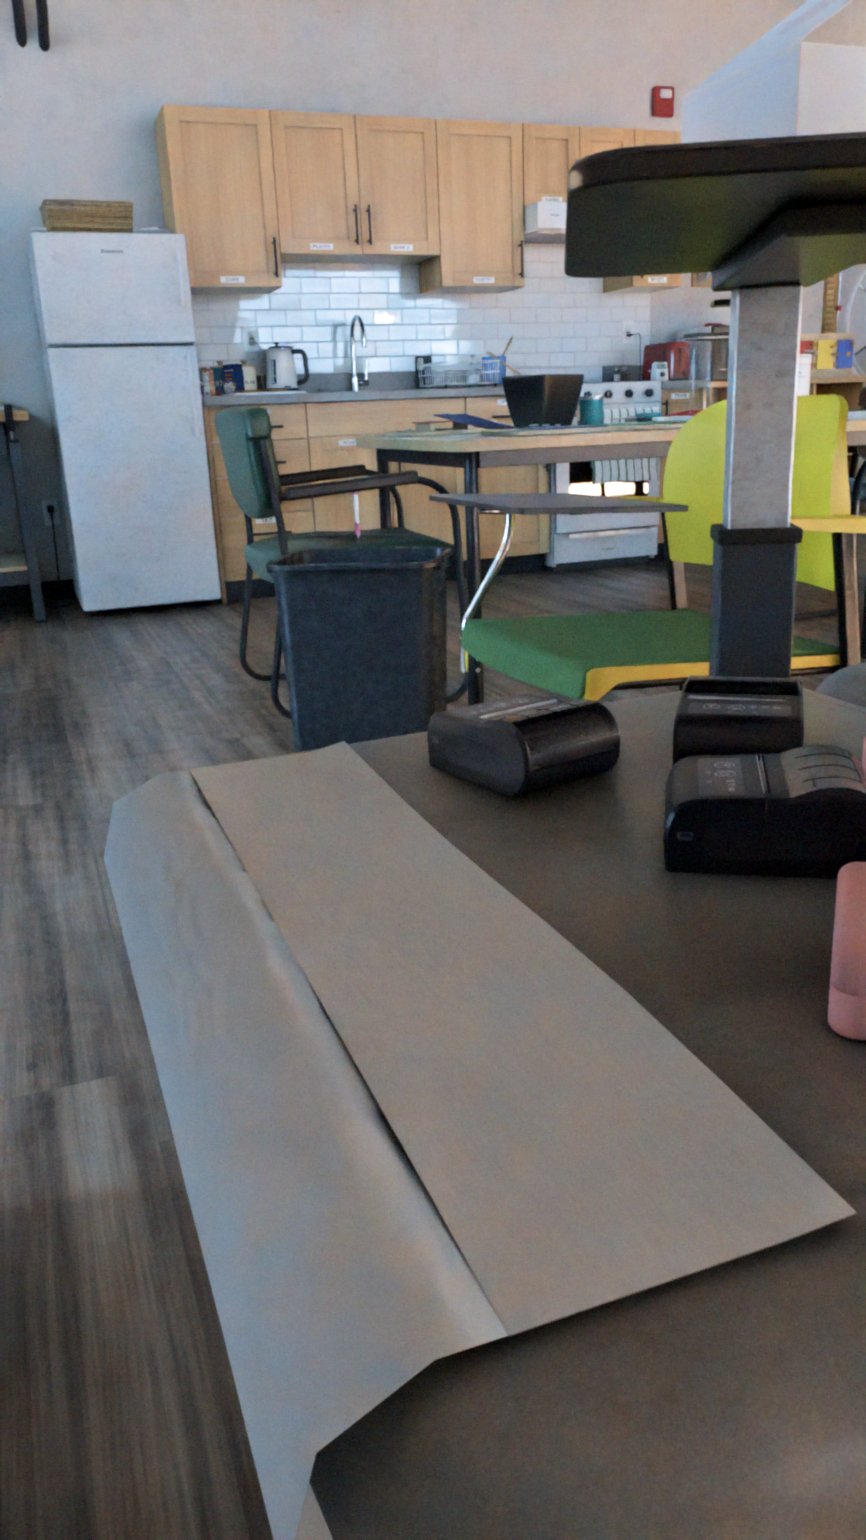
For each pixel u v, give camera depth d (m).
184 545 4.936
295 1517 0.281
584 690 1.565
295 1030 0.433
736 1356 0.286
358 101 5.331
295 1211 0.347
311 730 2.631
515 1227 0.324
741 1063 0.403
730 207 0.773
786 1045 0.413
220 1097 0.416
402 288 5.632
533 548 5.656
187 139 4.838
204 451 4.859
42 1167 1.294
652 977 0.465
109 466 4.737
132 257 4.553
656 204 0.749
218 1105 0.412
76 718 3.263
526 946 0.489
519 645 1.719
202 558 4.979
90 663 4.005
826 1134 0.364
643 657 1.627
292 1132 0.379
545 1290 0.301
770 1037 0.419
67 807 2.507
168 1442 0.939
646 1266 0.308
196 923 0.543
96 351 4.599
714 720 0.696
